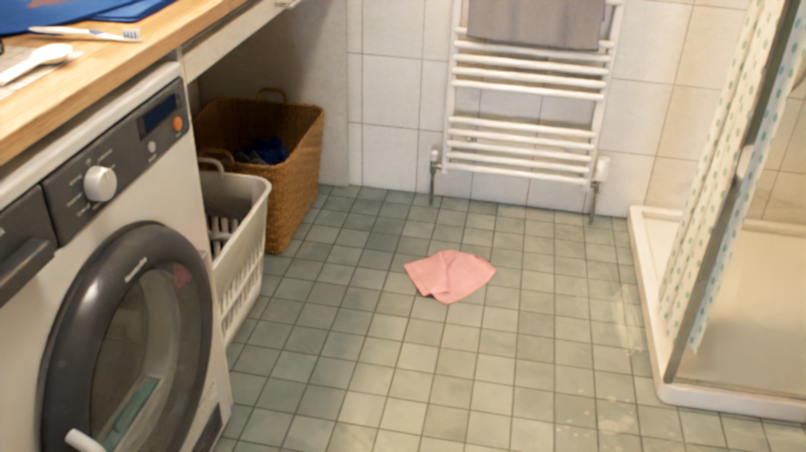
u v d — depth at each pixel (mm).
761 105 1216
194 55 1173
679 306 1568
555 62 2118
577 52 1997
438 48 2162
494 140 2297
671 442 1532
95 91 884
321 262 2078
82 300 866
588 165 2189
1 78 845
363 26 2168
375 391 1638
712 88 2070
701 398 1598
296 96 2321
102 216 928
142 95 986
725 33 1977
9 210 740
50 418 831
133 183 998
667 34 2010
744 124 1296
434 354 1755
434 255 2090
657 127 2169
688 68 2052
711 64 2032
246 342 1766
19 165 776
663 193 2287
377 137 2371
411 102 2278
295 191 2096
